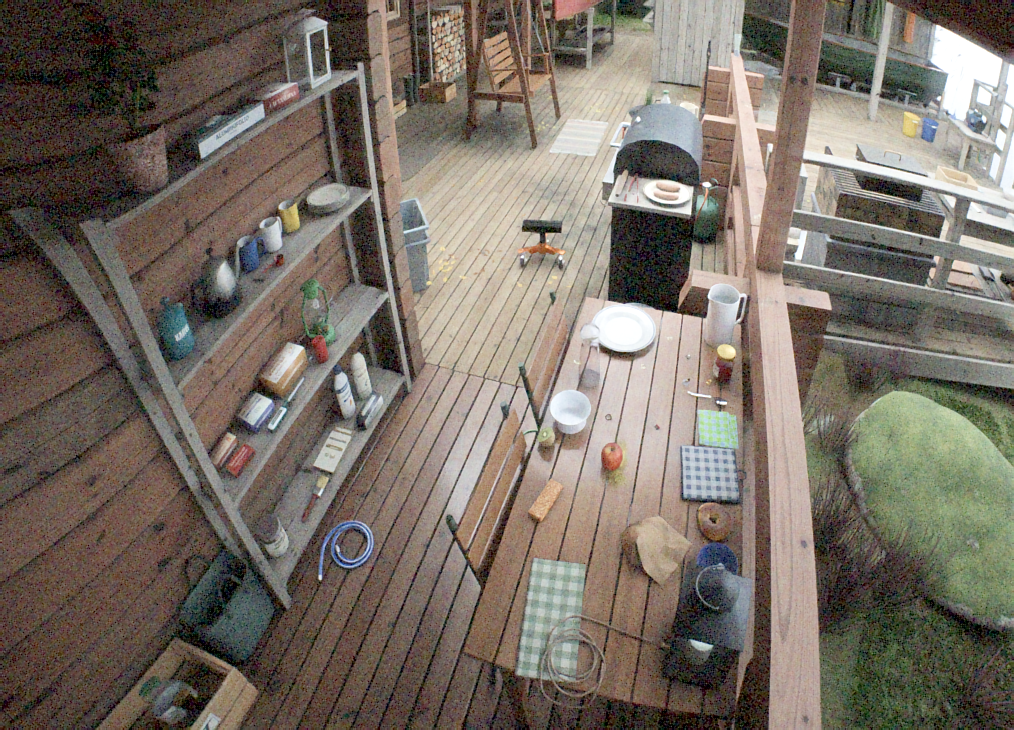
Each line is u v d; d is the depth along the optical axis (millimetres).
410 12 6417
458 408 2573
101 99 910
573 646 1048
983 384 3063
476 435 2452
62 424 992
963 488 2036
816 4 1535
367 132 1995
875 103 7032
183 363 1181
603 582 1185
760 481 1339
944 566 1896
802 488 1212
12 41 868
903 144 6467
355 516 2019
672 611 1128
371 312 2191
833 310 3299
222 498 1288
